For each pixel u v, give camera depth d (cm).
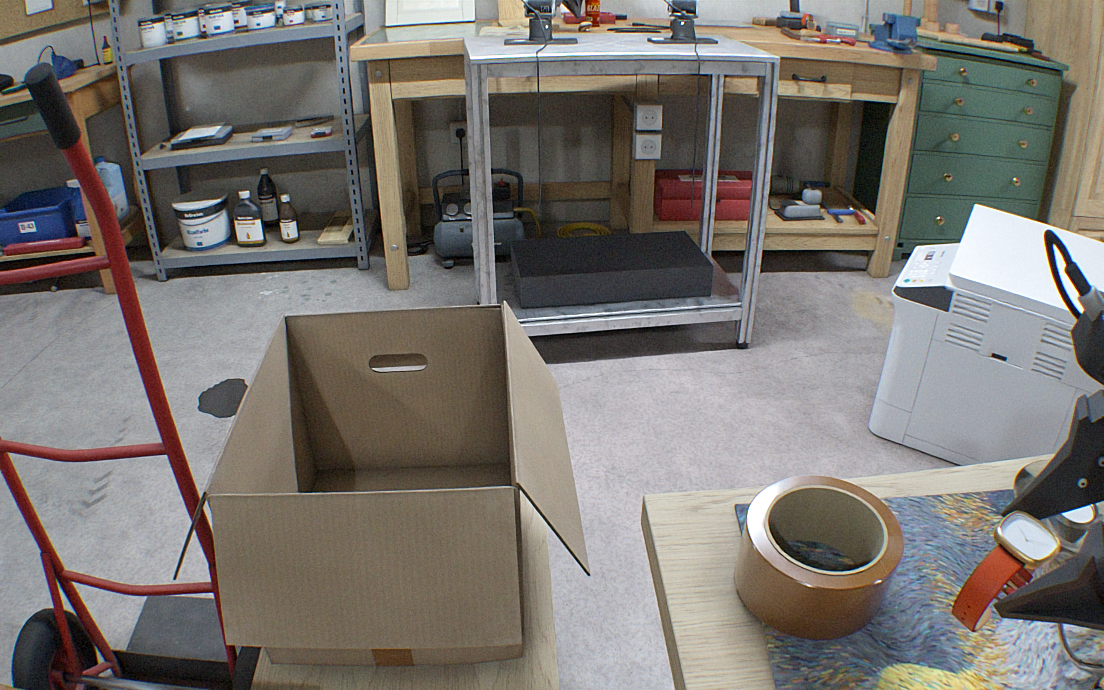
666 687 125.6
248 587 72.1
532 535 111.7
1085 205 261.1
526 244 236.5
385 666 87.6
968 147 260.6
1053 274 29.3
